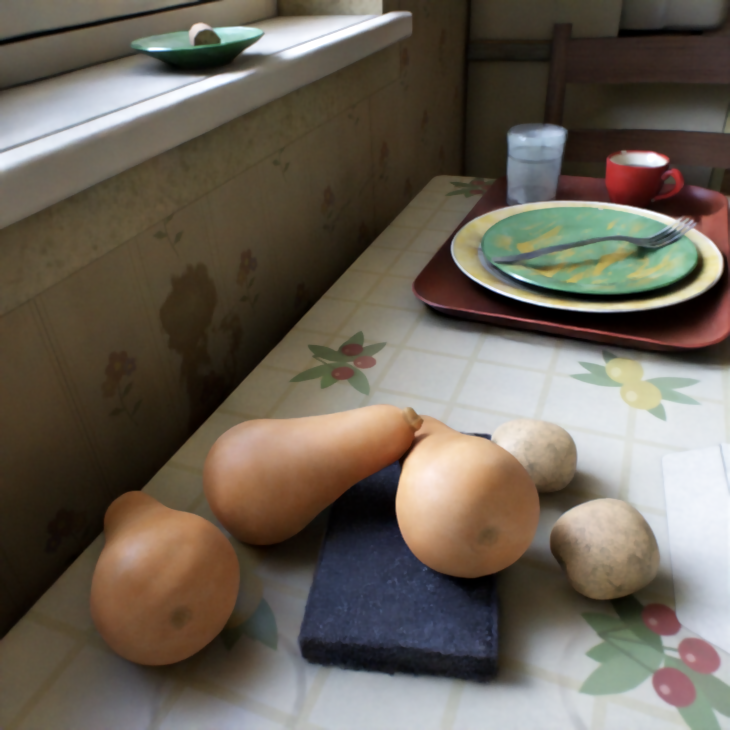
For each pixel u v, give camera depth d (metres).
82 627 0.325
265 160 0.585
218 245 0.541
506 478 0.289
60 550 0.433
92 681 0.301
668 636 0.304
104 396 0.447
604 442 0.417
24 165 0.325
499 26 1.091
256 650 0.310
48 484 0.413
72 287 0.403
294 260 0.671
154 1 0.613
